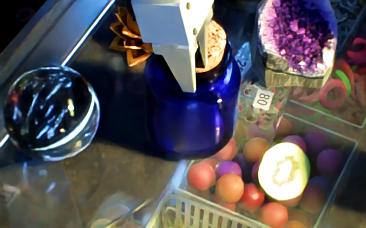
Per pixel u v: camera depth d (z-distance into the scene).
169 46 0.768
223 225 1.093
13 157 2.220
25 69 1.104
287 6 1.075
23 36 1.127
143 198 2.159
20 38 1.124
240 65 1.689
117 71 2.401
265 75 1.074
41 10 1.155
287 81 1.085
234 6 1.157
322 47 1.083
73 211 2.116
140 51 1.111
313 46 1.078
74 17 1.161
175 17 0.741
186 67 0.796
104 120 2.299
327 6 1.079
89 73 2.394
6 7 2.533
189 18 0.748
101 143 2.254
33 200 2.131
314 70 1.068
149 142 2.261
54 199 2.134
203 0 0.771
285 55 1.060
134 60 1.103
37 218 2.101
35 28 1.140
